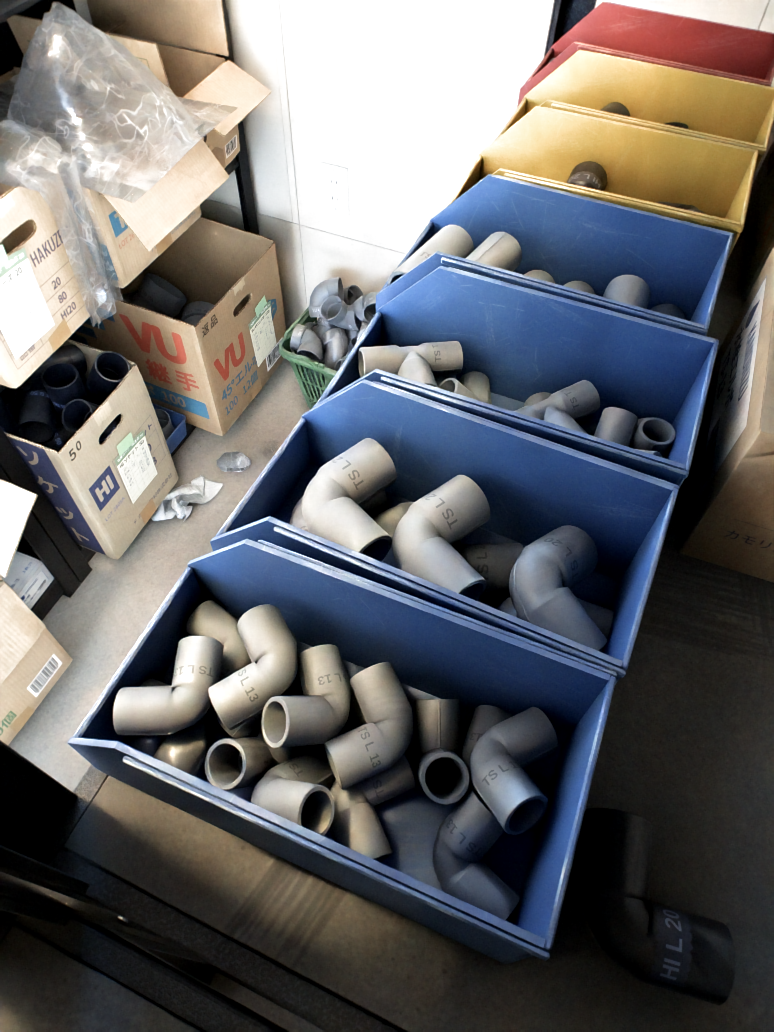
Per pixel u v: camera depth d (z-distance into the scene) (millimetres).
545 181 540
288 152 1705
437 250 536
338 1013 322
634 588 369
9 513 1218
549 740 345
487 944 302
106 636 1611
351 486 412
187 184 1315
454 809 342
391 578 339
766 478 391
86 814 369
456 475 440
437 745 364
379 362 488
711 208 613
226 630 399
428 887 262
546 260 576
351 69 1490
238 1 1479
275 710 347
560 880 265
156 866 355
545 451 389
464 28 1343
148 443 1588
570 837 273
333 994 335
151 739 387
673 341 447
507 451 403
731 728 399
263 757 354
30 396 1446
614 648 355
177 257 1941
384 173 1643
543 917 271
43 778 347
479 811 330
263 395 2053
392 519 436
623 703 407
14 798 329
